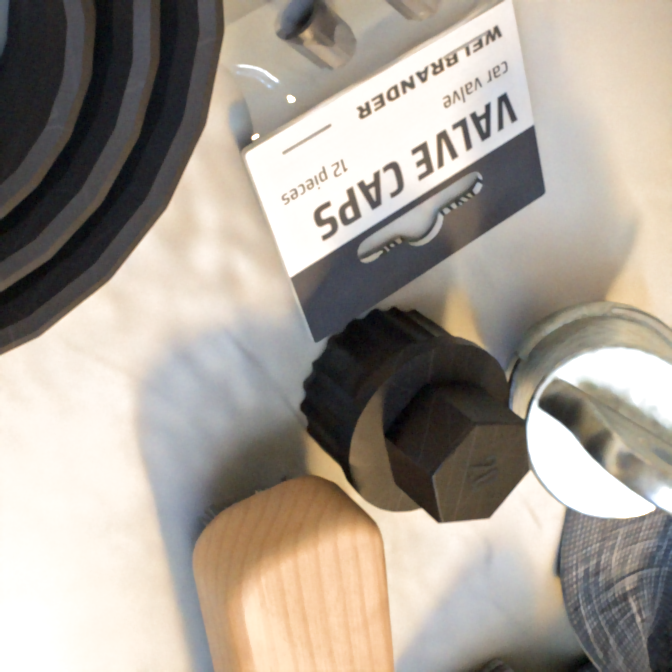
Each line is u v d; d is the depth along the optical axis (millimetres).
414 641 336
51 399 241
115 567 269
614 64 280
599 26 273
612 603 367
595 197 296
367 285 267
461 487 254
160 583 278
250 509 254
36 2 184
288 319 264
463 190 273
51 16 183
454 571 331
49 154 189
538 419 274
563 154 284
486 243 284
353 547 254
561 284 303
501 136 266
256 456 276
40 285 203
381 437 260
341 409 262
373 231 260
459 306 288
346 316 268
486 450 253
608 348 269
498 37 252
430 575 327
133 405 252
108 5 189
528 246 292
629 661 359
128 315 242
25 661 267
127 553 269
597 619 361
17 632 263
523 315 301
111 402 249
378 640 272
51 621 266
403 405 259
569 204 292
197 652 294
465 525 325
